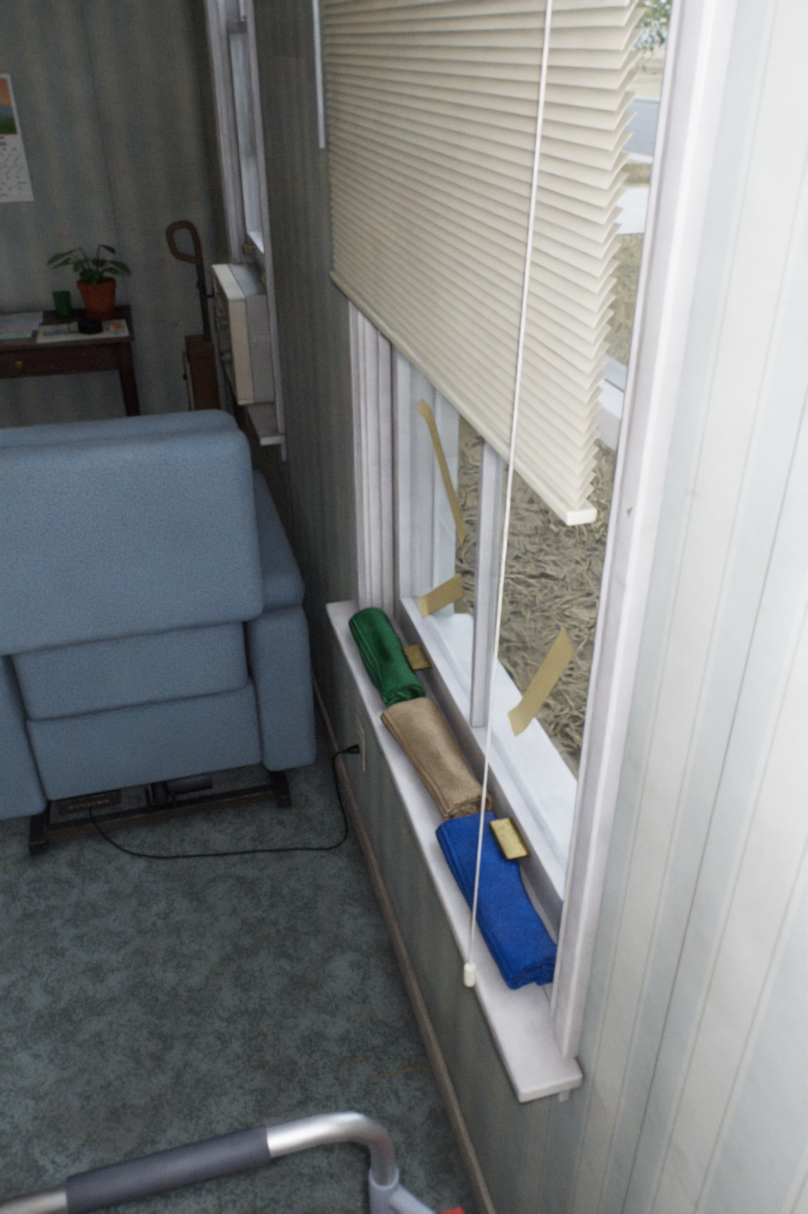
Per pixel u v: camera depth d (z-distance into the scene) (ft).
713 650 2.111
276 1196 5.307
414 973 6.235
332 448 6.424
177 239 12.668
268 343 9.139
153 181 12.242
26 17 11.032
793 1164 2.096
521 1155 4.315
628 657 2.467
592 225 2.091
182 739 7.366
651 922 2.625
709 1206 2.530
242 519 6.332
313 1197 5.301
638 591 2.363
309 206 5.973
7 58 11.181
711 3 1.712
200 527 6.275
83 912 7.041
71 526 6.036
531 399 2.553
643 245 2.087
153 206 12.390
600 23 1.912
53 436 6.014
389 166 3.553
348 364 5.239
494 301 2.725
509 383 2.686
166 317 13.137
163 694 6.951
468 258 2.885
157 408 13.744
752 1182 2.286
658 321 2.031
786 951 2.003
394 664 5.201
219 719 7.361
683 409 2.088
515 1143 4.388
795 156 1.627
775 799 1.961
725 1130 2.381
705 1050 2.423
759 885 2.067
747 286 1.806
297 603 7.276
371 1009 6.322
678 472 2.146
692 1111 2.547
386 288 3.863
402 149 3.355
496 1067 4.526
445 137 2.915
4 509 5.865
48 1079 5.913
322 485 7.061
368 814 7.194
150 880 7.304
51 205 12.075
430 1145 5.545
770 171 1.695
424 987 6.008
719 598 2.057
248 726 7.470
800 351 1.687
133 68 11.562
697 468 2.067
